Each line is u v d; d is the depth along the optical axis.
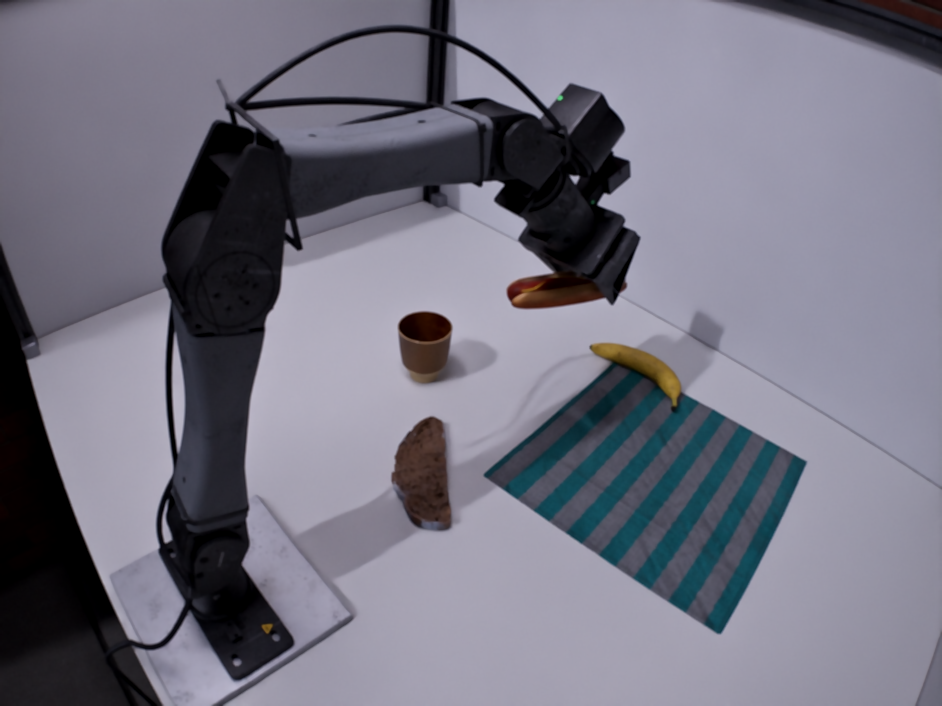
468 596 0.596
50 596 1.291
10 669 1.090
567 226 0.552
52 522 1.347
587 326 1.020
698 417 0.848
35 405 1.185
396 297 1.048
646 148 0.940
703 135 0.853
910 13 0.601
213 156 0.355
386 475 0.722
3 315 1.038
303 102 0.392
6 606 1.229
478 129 0.417
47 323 0.877
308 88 1.035
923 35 0.532
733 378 0.932
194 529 0.440
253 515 0.641
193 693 0.463
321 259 1.141
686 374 0.932
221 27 0.851
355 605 0.575
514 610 0.586
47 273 0.839
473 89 1.172
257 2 0.870
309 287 1.055
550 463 0.758
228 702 0.471
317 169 0.352
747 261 0.885
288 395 0.823
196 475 0.423
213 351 0.369
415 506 0.670
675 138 0.891
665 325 1.043
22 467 1.216
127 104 0.807
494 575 0.619
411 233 1.256
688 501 0.717
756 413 0.865
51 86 0.700
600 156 0.523
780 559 0.647
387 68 1.134
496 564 0.631
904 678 0.503
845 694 0.498
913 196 0.647
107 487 0.653
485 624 0.571
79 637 1.219
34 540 1.319
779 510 0.709
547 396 0.865
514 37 1.038
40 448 1.239
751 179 0.824
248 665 0.488
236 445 0.424
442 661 0.534
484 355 0.932
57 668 1.134
